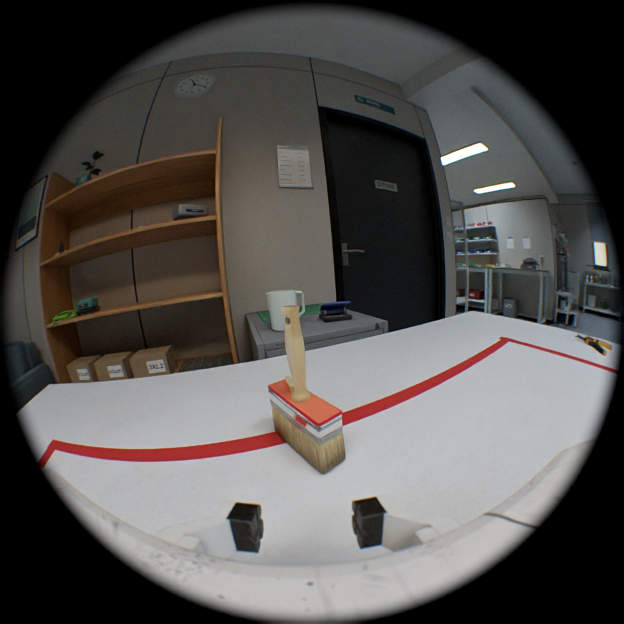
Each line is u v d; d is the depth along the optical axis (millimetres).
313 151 1194
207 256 1102
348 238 1450
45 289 527
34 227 523
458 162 2888
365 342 606
